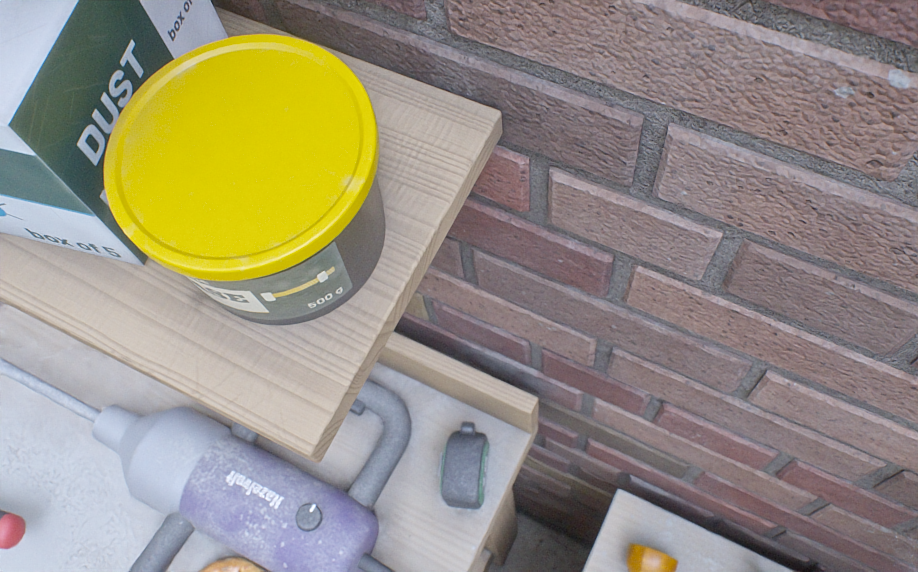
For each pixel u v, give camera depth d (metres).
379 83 0.453
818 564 0.939
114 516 0.869
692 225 0.456
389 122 0.442
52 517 0.875
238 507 0.769
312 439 0.377
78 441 0.906
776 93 0.341
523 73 0.413
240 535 0.769
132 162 0.350
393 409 0.856
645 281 0.540
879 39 0.298
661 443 0.823
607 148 0.428
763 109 0.353
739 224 0.431
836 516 0.761
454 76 0.437
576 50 0.375
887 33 0.290
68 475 0.891
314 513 0.754
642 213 0.466
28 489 0.889
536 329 0.706
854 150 0.349
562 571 1.524
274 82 0.360
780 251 0.443
